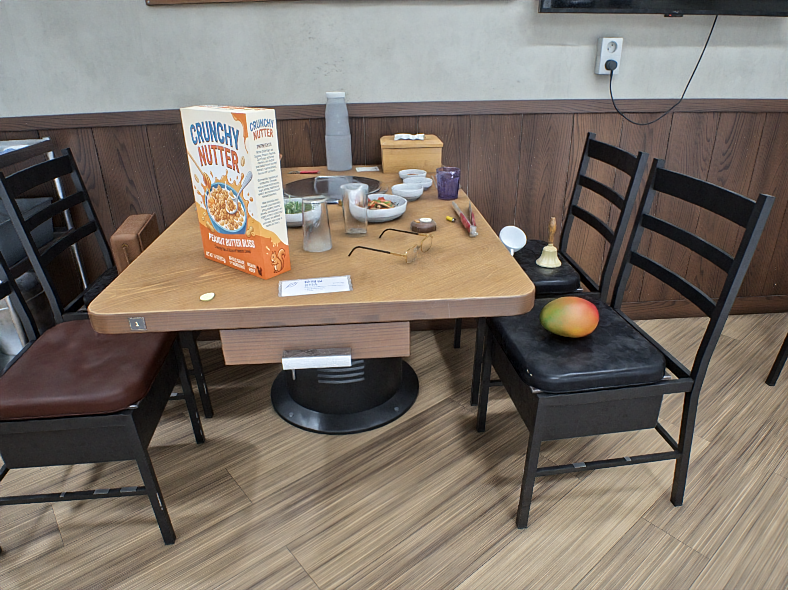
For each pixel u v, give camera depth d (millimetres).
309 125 1948
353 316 922
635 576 1224
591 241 2216
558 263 1762
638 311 2367
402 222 1329
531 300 948
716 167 2117
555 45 1886
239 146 922
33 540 1337
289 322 918
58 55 1787
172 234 1277
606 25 1868
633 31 1881
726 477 1500
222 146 953
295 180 1781
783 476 1495
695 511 1393
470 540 1331
